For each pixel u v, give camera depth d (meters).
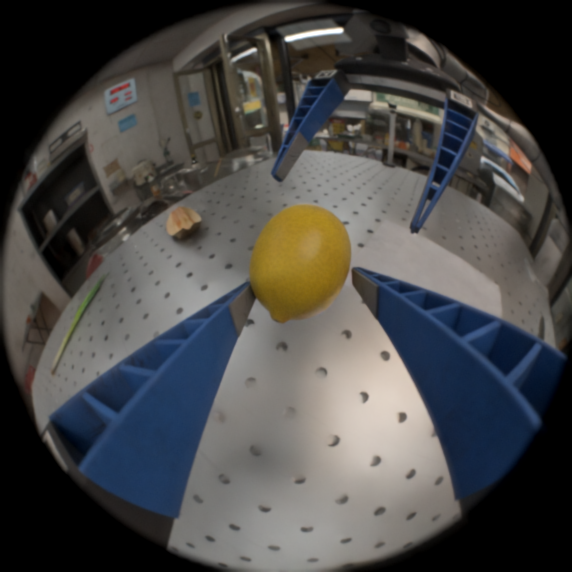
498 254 0.253
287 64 0.923
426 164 1.410
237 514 0.073
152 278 0.297
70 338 0.215
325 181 0.494
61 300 1.116
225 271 0.281
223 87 1.386
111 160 1.196
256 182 0.545
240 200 0.455
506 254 0.247
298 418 0.147
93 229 0.854
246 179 0.583
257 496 0.092
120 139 1.114
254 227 0.353
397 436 0.118
